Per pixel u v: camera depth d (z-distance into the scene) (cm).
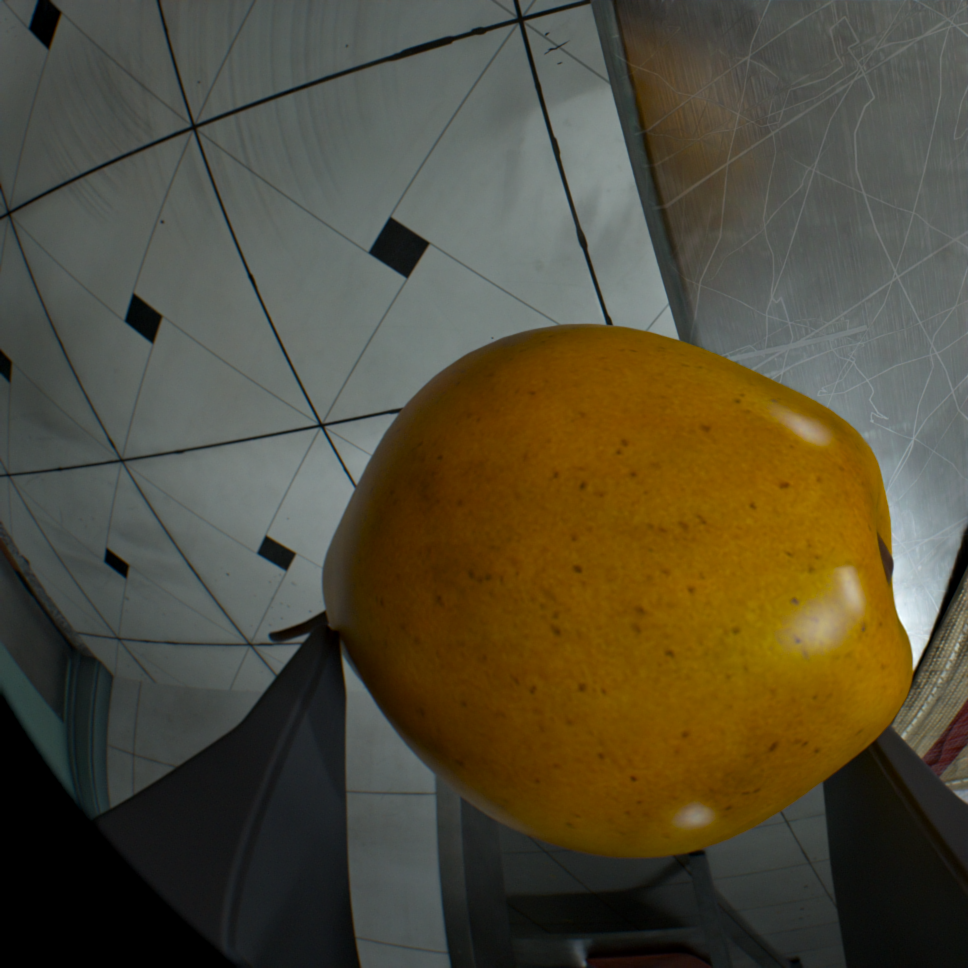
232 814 5.2
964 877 7.4
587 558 7.8
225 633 128.5
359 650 8.3
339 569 9.2
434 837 111.3
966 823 8.4
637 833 7.6
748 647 7.8
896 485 18.1
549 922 199.5
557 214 110.4
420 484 8.4
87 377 102.7
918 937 7.7
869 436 17.4
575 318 116.6
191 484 114.4
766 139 14.5
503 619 7.5
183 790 5.1
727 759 7.6
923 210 15.6
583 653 7.4
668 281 15.5
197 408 109.5
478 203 107.5
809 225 15.3
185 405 108.9
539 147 106.4
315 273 106.1
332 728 8.6
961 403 17.5
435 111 101.7
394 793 118.9
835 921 223.8
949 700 21.7
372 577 8.1
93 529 113.4
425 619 7.6
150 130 92.5
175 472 112.9
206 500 116.1
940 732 22.4
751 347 16.0
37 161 88.0
